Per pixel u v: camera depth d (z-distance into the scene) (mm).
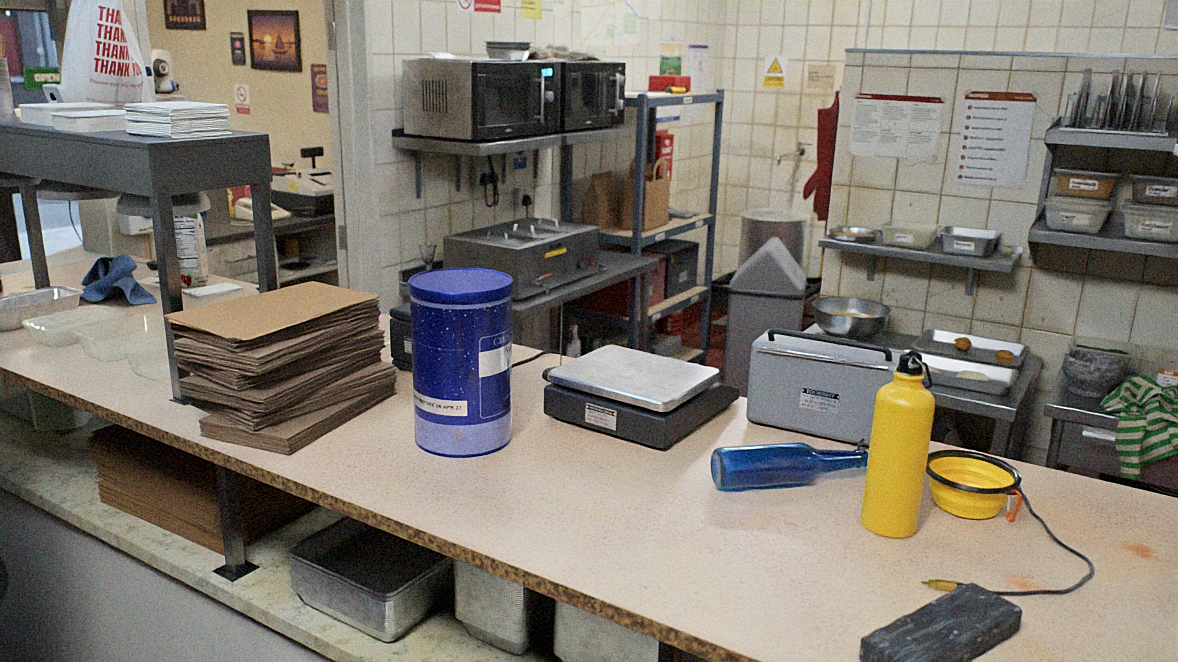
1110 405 2534
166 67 4136
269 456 1395
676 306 4873
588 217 4597
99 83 2138
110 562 1866
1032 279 2944
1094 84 2725
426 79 3371
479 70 3243
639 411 1445
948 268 3078
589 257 3831
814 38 5536
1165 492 2697
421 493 1291
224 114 1603
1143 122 2677
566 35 4369
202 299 2234
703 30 5574
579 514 1243
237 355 1387
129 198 1610
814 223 5809
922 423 1150
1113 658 969
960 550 1174
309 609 1557
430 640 1484
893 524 1191
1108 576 1123
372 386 1585
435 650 1459
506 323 1391
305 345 1462
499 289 1355
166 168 1493
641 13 4920
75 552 1943
